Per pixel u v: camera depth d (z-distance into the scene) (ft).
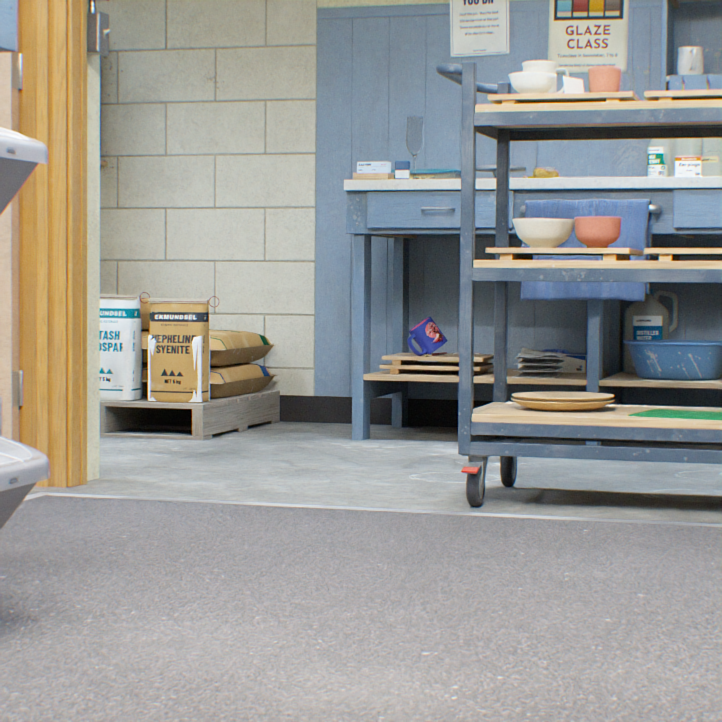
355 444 17.824
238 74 20.650
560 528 11.868
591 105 12.545
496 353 14.188
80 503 12.982
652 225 17.255
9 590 9.342
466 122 12.810
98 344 14.567
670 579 9.859
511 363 19.854
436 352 20.101
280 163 20.547
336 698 6.986
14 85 13.813
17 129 13.882
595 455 12.641
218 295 20.842
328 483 14.376
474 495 12.820
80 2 13.912
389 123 20.146
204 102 20.798
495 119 12.747
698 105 12.328
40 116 13.826
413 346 18.344
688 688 7.208
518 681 7.309
